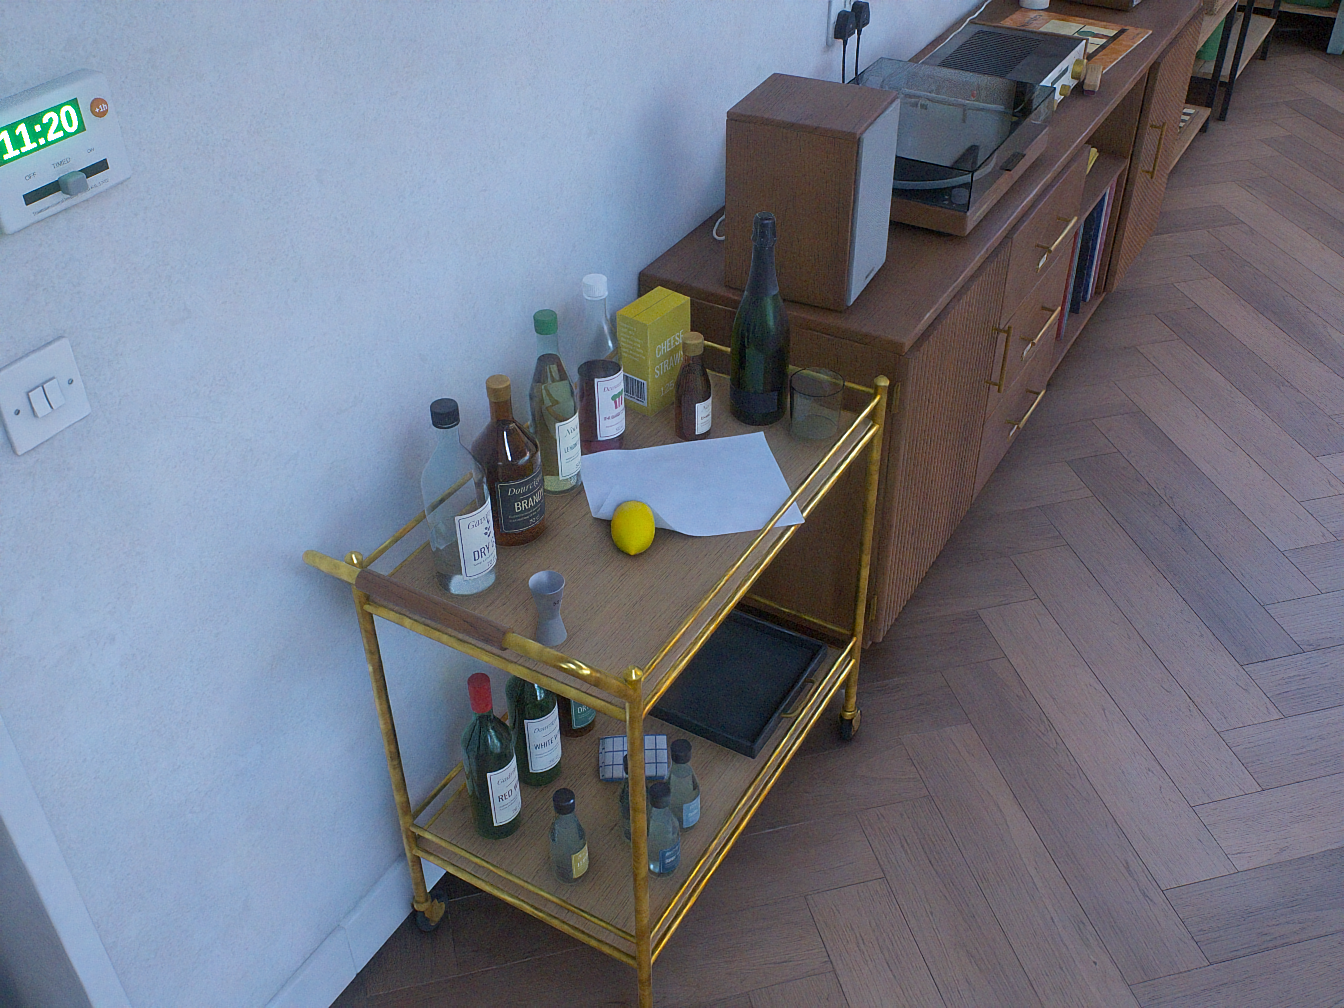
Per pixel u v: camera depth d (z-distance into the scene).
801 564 2.340
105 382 1.317
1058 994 2.013
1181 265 3.865
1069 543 2.865
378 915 2.056
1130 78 2.842
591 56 1.884
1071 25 3.103
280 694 1.706
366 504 1.743
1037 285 2.585
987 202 2.270
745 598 2.461
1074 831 2.255
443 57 1.610
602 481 1.887
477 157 1.726
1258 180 4.322
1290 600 2.711
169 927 1.653
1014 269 2.385
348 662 1.814
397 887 2.081
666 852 1.892
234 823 1.703
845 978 2.040
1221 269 3.842
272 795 1.755
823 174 1.938
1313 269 3.834
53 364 1.246
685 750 1.908
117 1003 1.587
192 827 1.634
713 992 2.024
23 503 1.275
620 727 2.168
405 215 1.636
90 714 1.432
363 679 1.857
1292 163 4.425
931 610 2.701
